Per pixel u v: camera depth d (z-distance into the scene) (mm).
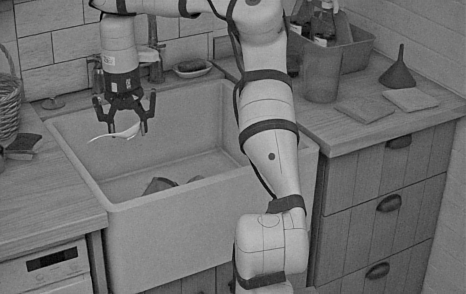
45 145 1724
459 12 1944
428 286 2381
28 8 1819
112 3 1295
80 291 1615
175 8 1247
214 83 2104
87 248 1600
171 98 2047
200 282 1813
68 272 1566
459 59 1996
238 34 1216
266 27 1179
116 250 1576
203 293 1832
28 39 1860
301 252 990
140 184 2036
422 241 2254
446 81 2069
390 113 1905
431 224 2230
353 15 2381
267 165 1069
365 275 2162
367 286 2194
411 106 1918
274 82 1128
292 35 2164
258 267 993
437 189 2157
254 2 1174
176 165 2132
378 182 1979
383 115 1880
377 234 2091
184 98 2071
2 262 1465
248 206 1723
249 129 1083
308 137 1822
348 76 2120
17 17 1814
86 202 1511
